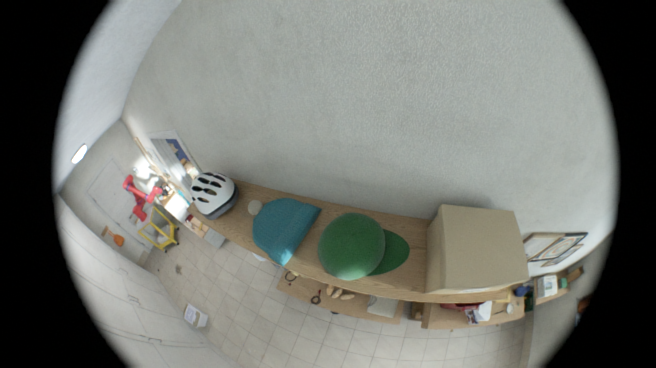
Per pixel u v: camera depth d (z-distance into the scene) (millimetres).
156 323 614
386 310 1185
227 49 276
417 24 171
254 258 2122
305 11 199
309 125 378
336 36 224
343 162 428
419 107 270
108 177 1120
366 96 291
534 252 405
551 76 93
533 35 75
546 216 273
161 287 1424
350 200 535
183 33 241
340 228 403
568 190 175
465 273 238
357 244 352
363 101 300
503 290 250
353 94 296
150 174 2127
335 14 196
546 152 183
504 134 224
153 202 2214
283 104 356
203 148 630
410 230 467
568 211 201
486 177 307
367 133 347
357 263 341
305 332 1385
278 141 447
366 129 341
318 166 468
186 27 227
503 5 77
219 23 226
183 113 498
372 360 1070
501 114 204
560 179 184
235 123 448
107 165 1086
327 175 484
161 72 361
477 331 966
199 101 423
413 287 345
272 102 360
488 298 255
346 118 338
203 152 657
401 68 233
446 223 330
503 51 132
